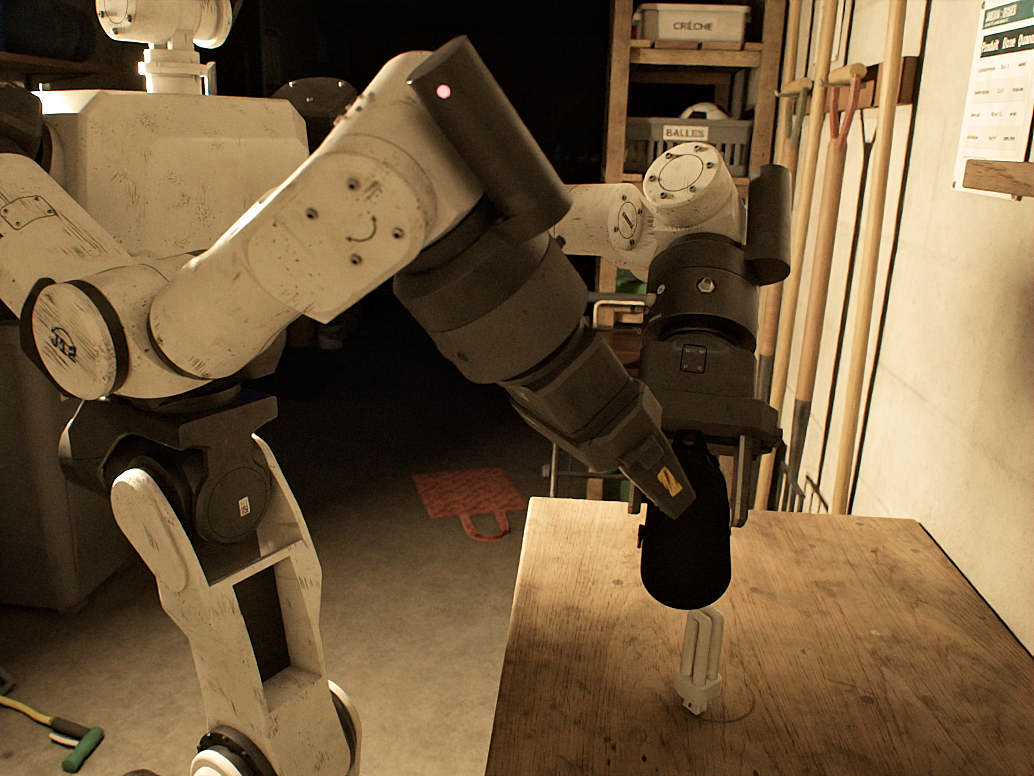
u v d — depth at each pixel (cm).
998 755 67.3
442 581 254.4
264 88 463.7
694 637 70.4
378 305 646.7
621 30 204.9
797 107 180.6
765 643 82.9
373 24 694.8
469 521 293.9
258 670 87.8
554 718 71.4
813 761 66.7
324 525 288.6
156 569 85.8
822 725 71.0
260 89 455.1
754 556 100.6
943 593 92.7
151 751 179.5
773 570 97.3
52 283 54.3
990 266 95.6
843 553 101.7
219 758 89.2
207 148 72.9
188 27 76.0
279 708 90.2
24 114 63.2
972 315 99.7
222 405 86.6
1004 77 92.3
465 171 39.8
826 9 148.6
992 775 65.0
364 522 291.8
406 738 186.8
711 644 70.3
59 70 253.1
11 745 178.9
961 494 99.8
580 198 71.8
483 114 36.4
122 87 323.2
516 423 397.3
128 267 54.2
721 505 54.0
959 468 100.8
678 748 68.0
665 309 59.7
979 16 99.8
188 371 51.0
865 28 142.5
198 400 84.5
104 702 194.5
